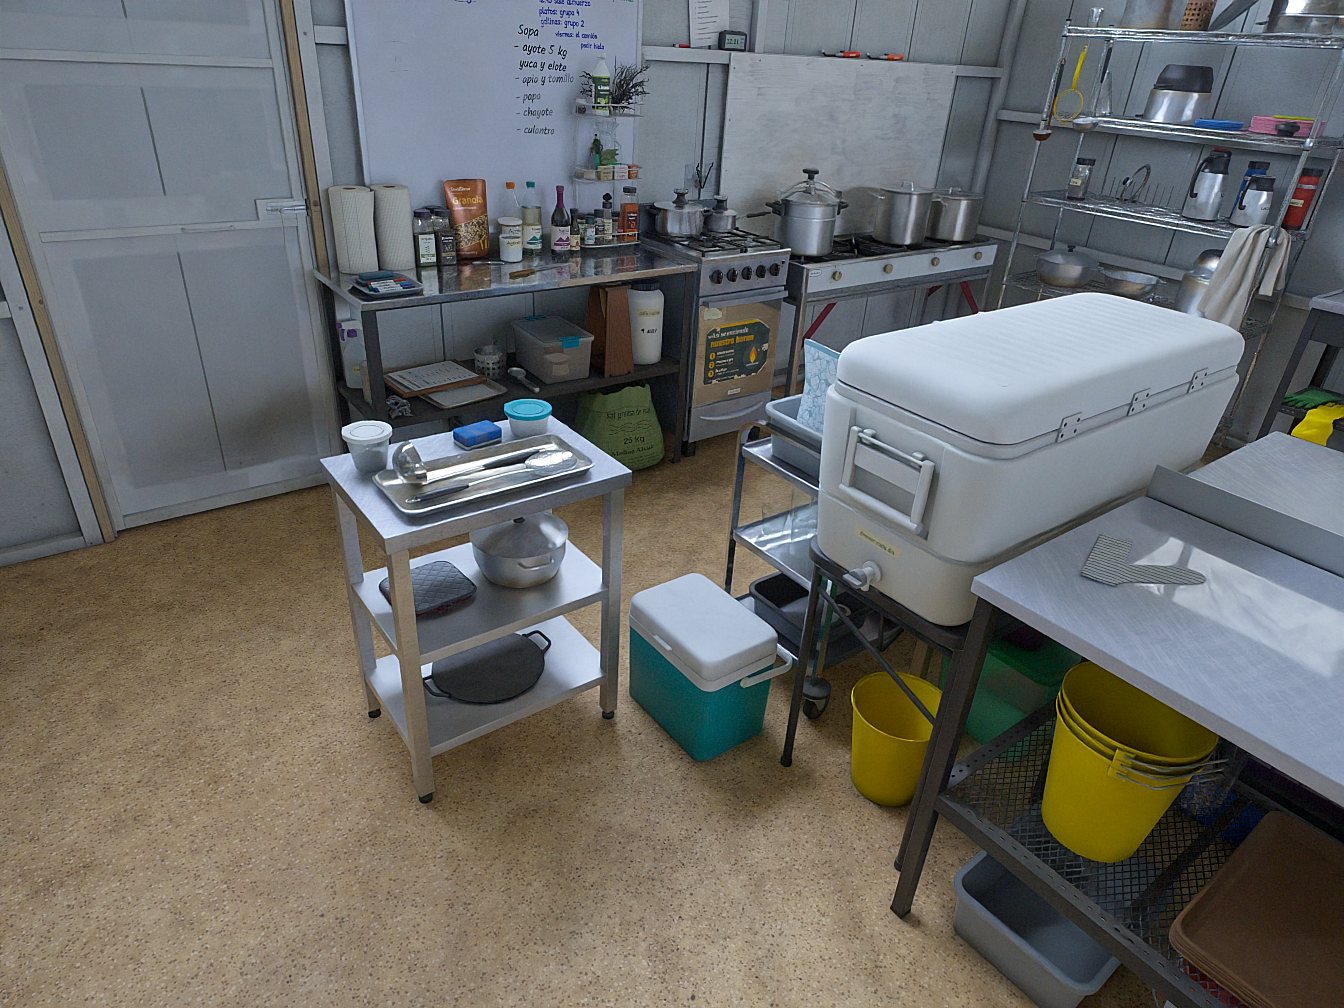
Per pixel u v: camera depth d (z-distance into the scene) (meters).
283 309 3.117
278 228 2.993
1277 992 1.338
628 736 2.333
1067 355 1.648
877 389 1.607
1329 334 3.548
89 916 1.781
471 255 3.276
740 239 3.675
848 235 4.713
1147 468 1.852
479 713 2.137
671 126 3.748
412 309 3.388
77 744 2.192
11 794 2.042
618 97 3.369
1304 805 1.734
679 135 3.792
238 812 2.035
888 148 4.528
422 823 2.039
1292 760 1.133
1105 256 4.666
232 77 2.728
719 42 3.689
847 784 2.227
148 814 2.015
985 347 1.650
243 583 2.852
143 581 2.829
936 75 4.515
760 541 2.453
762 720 2.349
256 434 3.247
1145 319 1.905
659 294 3.512
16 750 2.162
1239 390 4.261
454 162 3.181
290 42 2.719
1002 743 1.840
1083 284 4.480
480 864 1.948
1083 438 1.578
